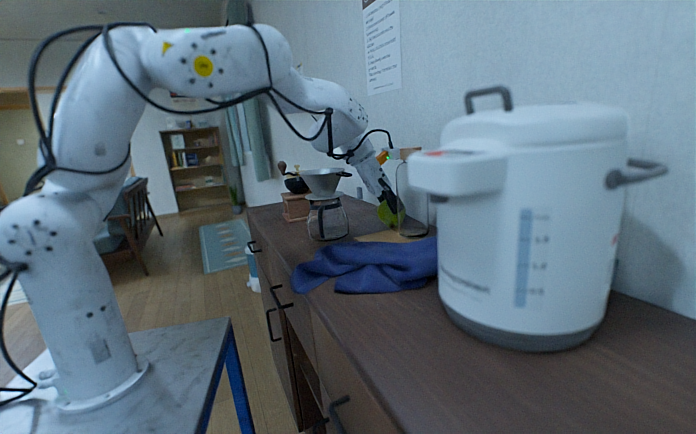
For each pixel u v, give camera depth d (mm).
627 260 500
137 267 3181
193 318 2177
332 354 513
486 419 313
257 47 474
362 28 1068
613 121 320
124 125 453
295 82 609
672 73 414
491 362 385
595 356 380
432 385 359
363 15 1045
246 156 4355
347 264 654
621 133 328
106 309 496
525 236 346
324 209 832
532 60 575
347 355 437
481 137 368
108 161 455
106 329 496
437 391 350
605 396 327
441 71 781
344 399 470
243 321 2090
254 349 1806
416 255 632
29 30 3856
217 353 592
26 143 6374
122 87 436
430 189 358
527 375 361
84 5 3321
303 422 1151
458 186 331
